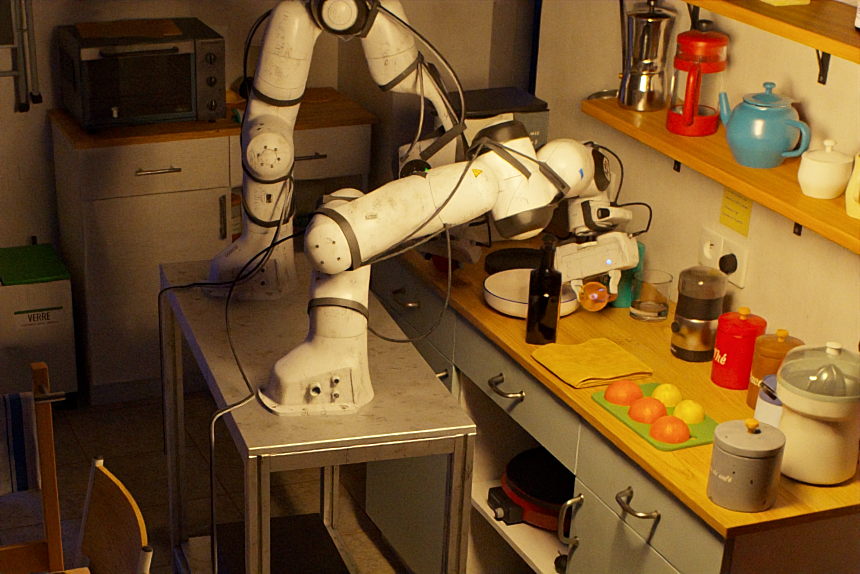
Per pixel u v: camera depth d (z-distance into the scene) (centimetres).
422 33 477.5
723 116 298.7
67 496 456.7
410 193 281.8
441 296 356.5
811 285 304.1
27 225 512.3
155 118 472.7
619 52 356.4
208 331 335.1
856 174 264.6
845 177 274.0
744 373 307.0
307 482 465.9
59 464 474.3
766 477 262.3
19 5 472.2
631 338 331.5
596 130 371.4
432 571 391.3
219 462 476.7
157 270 491.7
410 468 394.3
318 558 378.1
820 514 266.8
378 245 284.9
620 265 323.7
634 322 339.3
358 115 493.0
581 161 289.1
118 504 275.2
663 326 337.5
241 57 511.1
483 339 341.5
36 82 479.2
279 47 329.2
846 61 284.3
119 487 274.7
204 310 345.6
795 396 267.3
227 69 511.3
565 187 288.6
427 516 388.6
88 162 468.3
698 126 309.0
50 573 236.7
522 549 347.8
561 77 383.1
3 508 450.0
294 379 298.0
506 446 373.6
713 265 332.5
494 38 538.5
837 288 296.8
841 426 268.0
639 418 293.5
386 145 494.6
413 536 399.8
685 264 344.5
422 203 281.1
